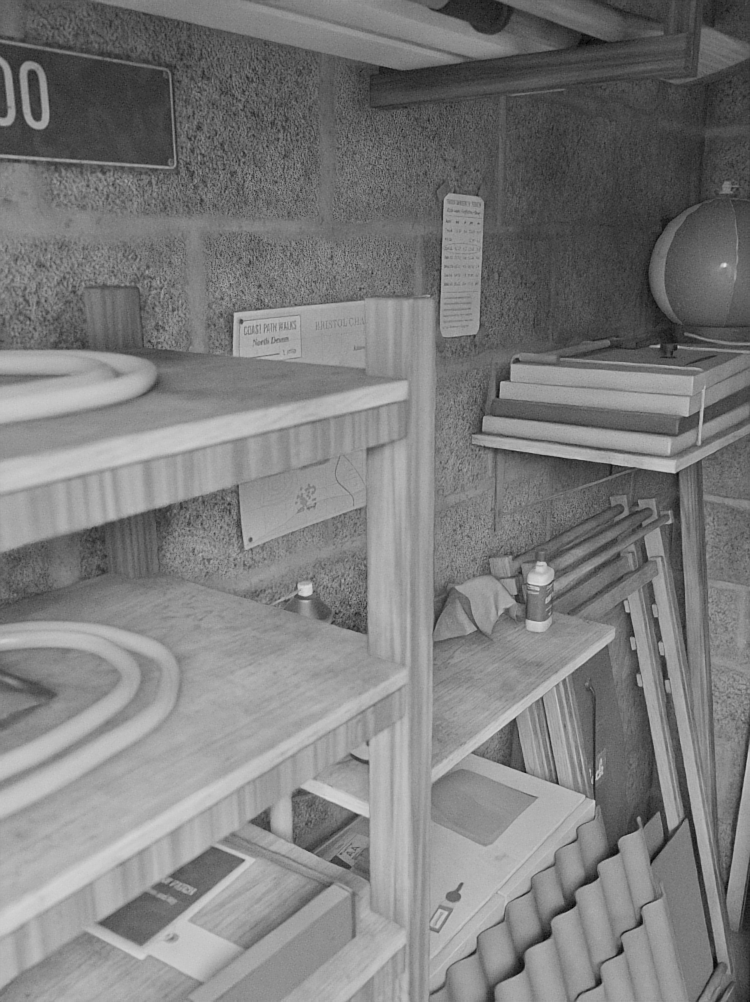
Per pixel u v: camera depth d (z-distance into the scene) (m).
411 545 0.759
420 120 1.379
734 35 2.193
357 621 1.454
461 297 1.533
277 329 1.205
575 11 0.930
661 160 2.095
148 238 1.028
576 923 1.338
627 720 2.509
